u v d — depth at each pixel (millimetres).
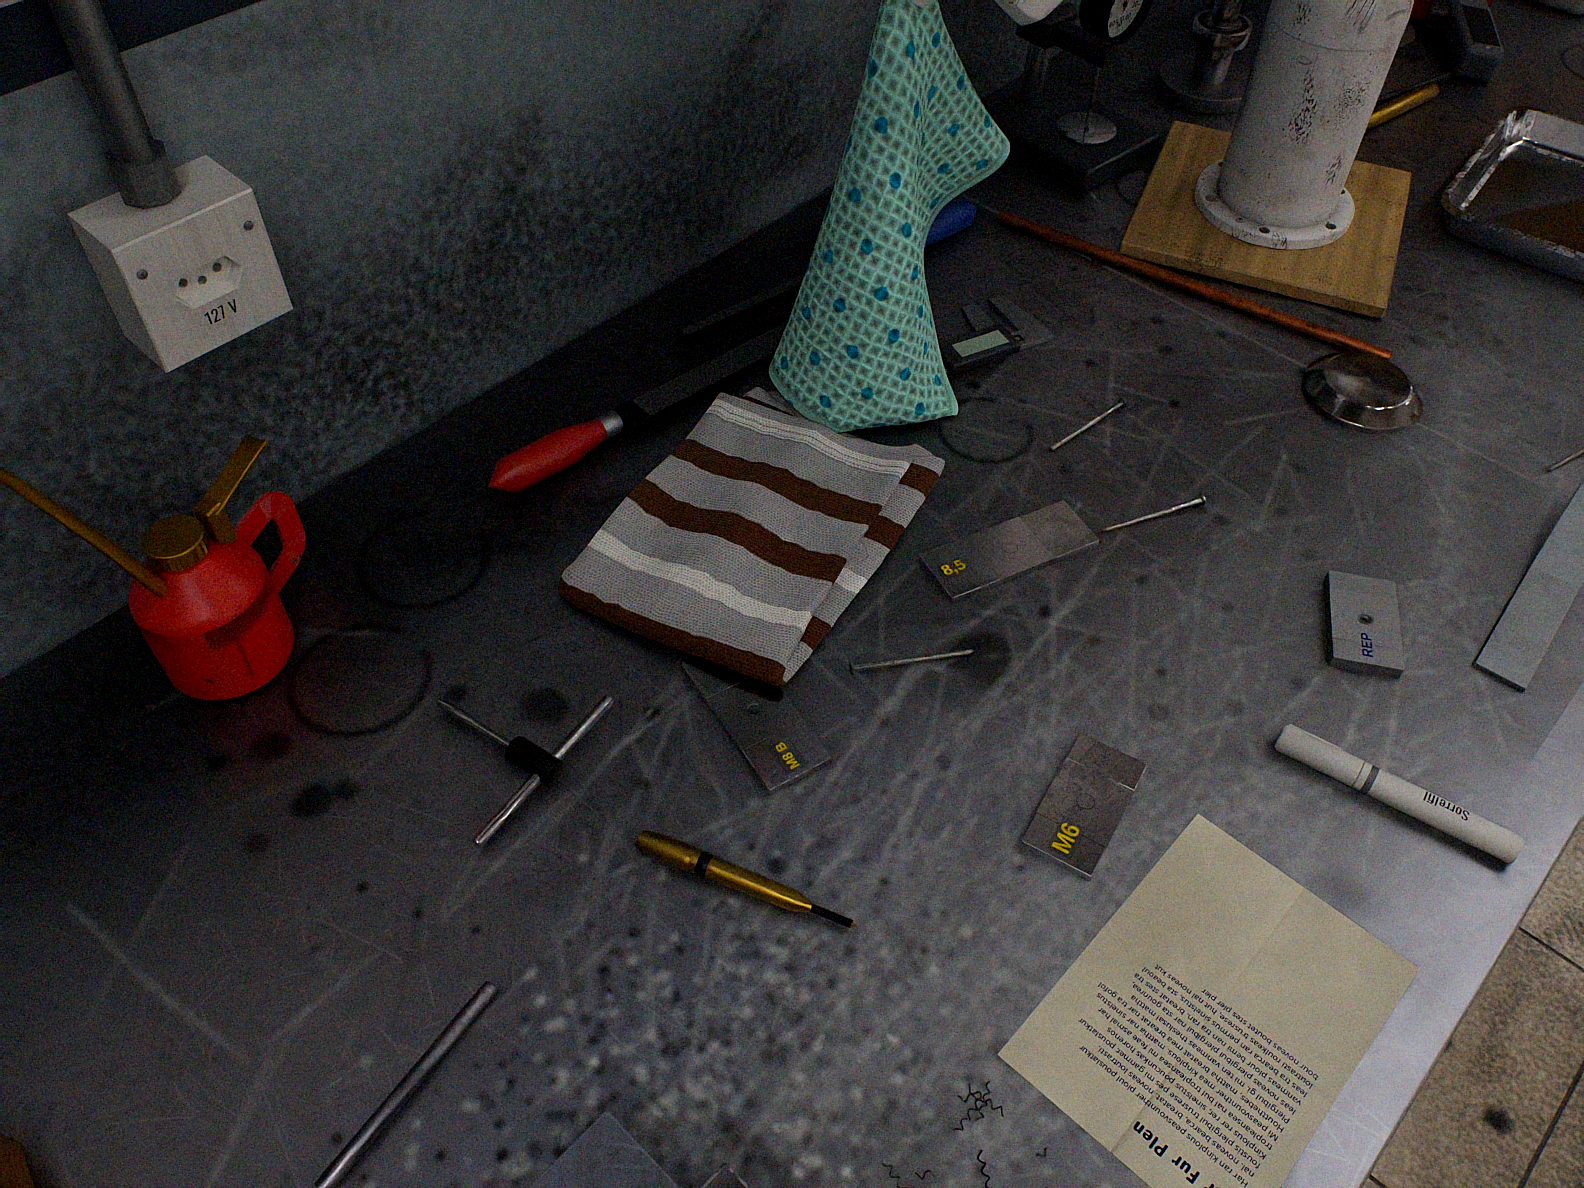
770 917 642
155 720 713
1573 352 949
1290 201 991
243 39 642
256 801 681
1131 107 1173
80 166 616
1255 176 990
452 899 646
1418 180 1100
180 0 610
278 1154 564
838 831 675
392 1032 601
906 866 662
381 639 754
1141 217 1032
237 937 630
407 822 674
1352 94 925
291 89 675
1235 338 953
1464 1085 1485
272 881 650
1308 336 956
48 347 652
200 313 656
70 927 632
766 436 860
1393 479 857
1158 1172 565
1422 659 757
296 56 668
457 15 726
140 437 719
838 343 835
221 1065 589
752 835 672
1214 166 1066
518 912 642
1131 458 866
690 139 924
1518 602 782
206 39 628
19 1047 593
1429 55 1248
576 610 771
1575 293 997
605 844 667
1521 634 766
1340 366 911
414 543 804
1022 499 839
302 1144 567
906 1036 604
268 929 633
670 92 884
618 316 958
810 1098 584
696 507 811
